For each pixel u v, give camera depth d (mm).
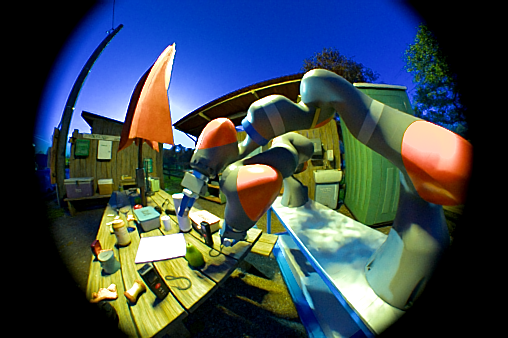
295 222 584
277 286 484
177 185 4647
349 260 183
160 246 257
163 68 620
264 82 1684
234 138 353
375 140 158
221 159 323
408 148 76
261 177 231
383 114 126
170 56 641
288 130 322
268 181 227
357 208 1115
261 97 2117
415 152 61
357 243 241
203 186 278
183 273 177
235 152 373
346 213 1435
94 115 992
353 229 341
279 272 646
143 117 552
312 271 404
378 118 138
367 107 157
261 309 276
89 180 623
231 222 257
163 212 584
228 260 282
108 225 198
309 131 2301
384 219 649
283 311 239
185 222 429
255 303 331
